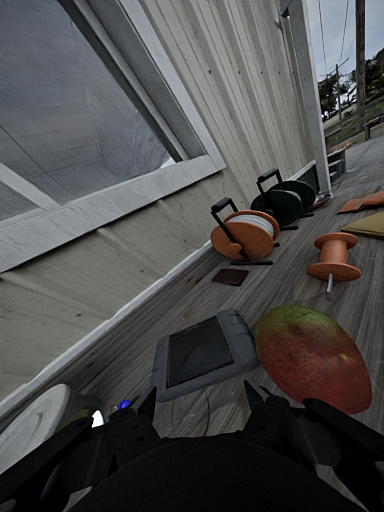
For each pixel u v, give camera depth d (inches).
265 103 27.65
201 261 19.63
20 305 11.71
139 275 17.08
